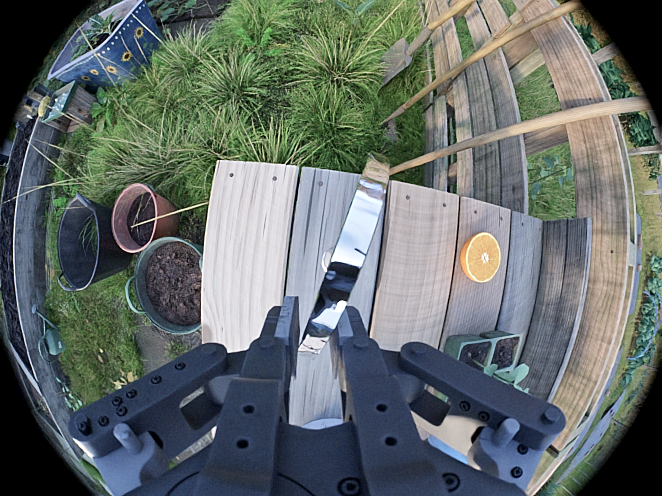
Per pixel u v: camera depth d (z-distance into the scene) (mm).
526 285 336
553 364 255
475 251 287
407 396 66
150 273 786
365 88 993
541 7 203
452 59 742
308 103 974
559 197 1265
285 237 293
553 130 354
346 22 1025
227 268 286
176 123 982
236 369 63
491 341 276
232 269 287
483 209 322
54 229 873
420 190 310
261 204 289
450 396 52
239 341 291
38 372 565
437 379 56
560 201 1260
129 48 633
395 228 307
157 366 1015
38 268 785
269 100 1052
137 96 907
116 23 525
